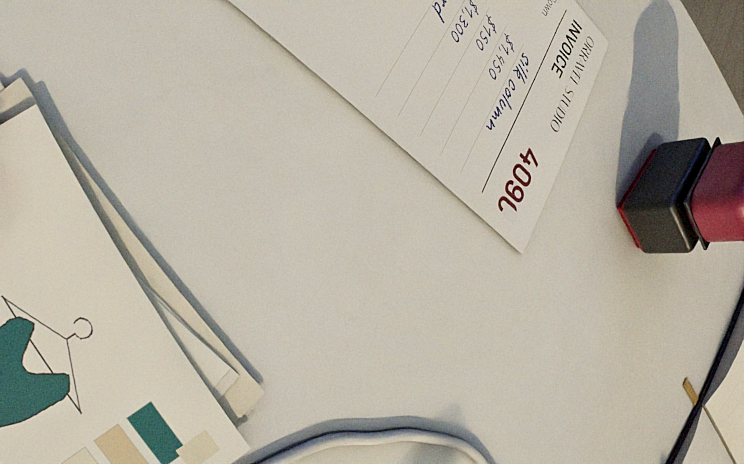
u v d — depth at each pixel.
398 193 0.272
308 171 0.252
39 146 0.196
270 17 0.246
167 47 0.227
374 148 0.268
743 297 0.419
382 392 0.262
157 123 0.223
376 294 0.263
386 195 0.269
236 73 0.240
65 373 0.196
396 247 0.270
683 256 0.379
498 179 0.299
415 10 0.283
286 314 0.243
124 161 0.217
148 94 0.222
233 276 0.234
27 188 0.193
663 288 0.366
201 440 0.216
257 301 0.238
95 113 0.212
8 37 0.197
